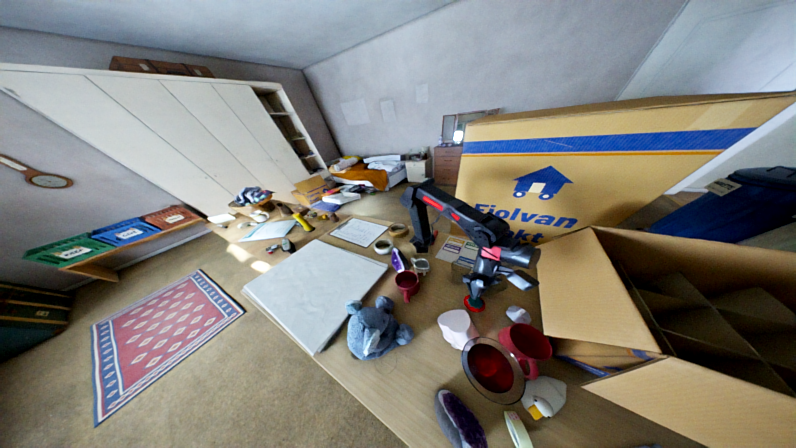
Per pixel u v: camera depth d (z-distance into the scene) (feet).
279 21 5.204
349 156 12.096
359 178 10.200
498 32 5.515
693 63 4.275
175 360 3.408
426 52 6.653
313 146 9.744
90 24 4.321
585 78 5.451
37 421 2.857
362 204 8.906
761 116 1.045
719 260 1.143
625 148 1.409
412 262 2.123
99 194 5.630
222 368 3.204
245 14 4.717
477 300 1.550
